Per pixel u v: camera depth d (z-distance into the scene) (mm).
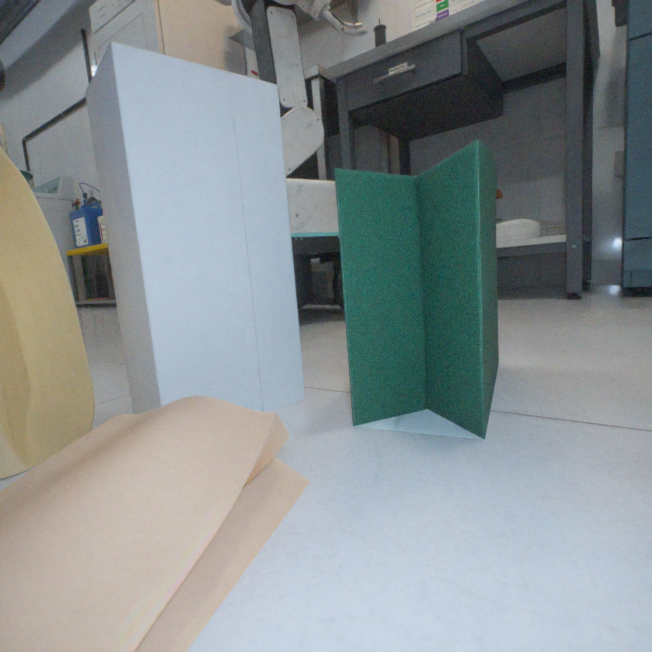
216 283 393
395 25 1952
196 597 184
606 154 1570
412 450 321
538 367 524
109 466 222
